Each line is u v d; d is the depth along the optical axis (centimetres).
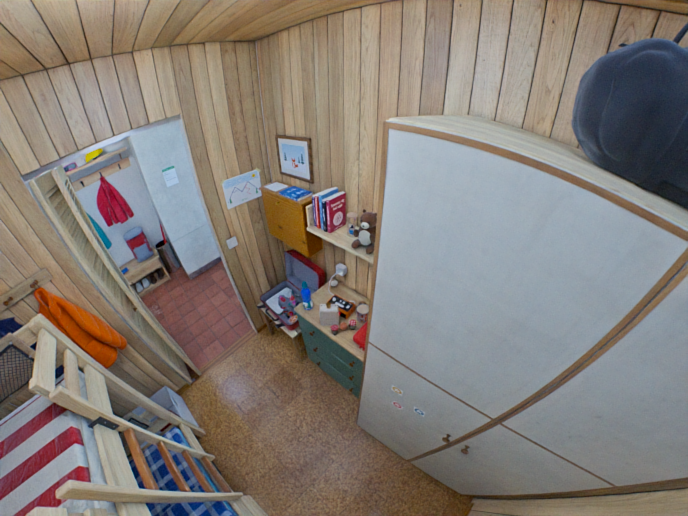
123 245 242.7
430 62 65.3
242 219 166.9
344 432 164.6
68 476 30.7
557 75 42.6
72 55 41.4
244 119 130.6
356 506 120.6
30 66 33.1
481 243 35.8
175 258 302.3
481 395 53.7
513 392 45.4
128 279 238.2
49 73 41.6
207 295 273.2
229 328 238.1
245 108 126.9
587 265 24.6
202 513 77.2
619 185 20.7
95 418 50.1
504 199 29.7
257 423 166.4
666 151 17.1
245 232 174.2
